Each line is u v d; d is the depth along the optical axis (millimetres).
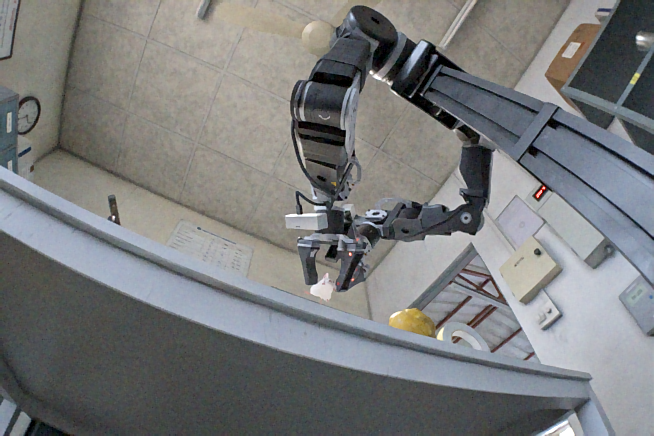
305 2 1732
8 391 483
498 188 1849
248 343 273
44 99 1714
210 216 2593
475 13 1742
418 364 348
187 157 2295
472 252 1958
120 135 2159
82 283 233
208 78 1978
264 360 290
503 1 1677
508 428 613
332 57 419
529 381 422
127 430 608
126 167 2316
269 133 2217
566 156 194
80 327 353
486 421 568
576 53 1115
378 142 2270
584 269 1111
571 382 482
